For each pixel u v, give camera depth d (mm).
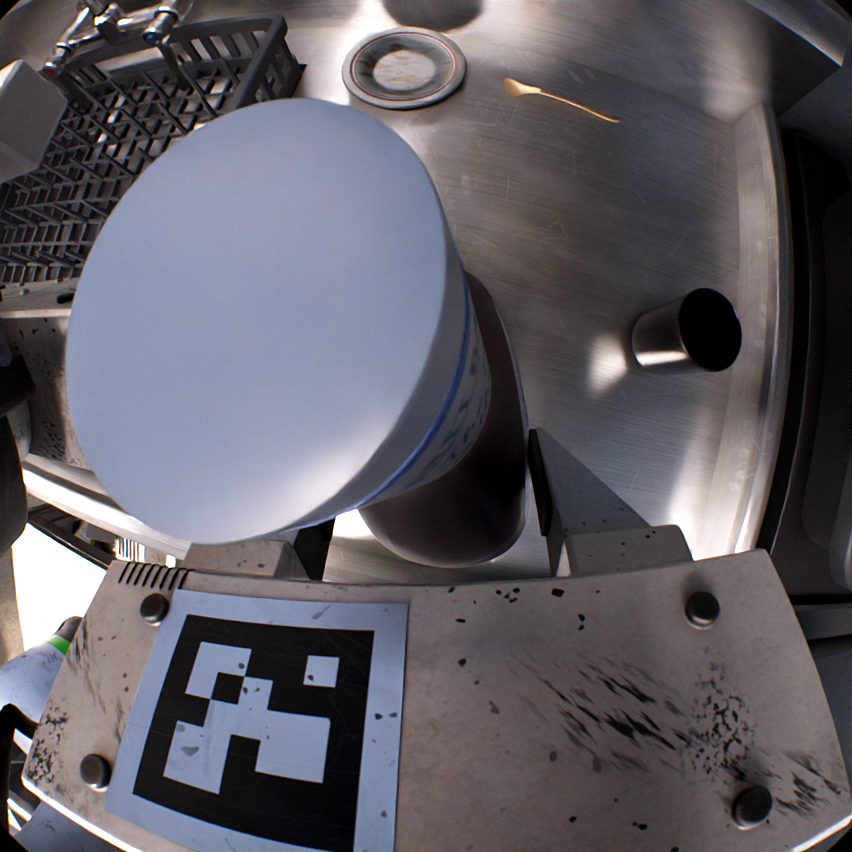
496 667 55
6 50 280
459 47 390
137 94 442
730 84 334
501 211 420
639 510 432
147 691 51
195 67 390
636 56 360
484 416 78
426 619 62
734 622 52
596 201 418
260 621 63
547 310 424
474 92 413
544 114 413
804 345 383
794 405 394
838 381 361
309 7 367
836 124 323
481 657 56
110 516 364
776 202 343
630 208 418
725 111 387
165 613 63
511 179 418
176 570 72
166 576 71
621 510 93
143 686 52
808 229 369
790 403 402
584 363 426
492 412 93
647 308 423
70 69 330
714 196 414
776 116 336
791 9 182
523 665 55
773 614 51
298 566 93
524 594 64
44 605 539
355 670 56
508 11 346
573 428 429
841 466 338
